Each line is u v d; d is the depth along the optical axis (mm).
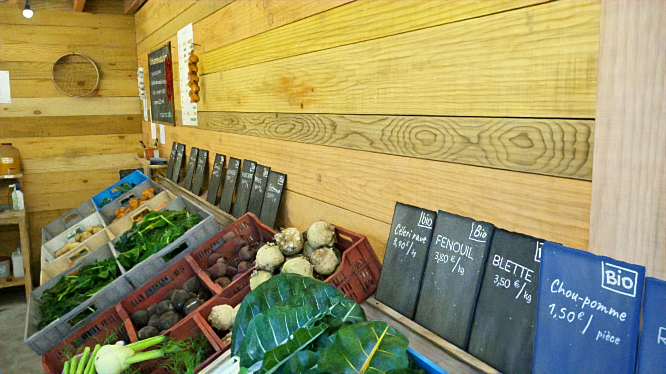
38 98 5430
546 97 1106
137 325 2019
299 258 1695
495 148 1243
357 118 1786
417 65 1477
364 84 1730
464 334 1282
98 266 2440
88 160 5700
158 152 4799
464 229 1343
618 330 822
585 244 1053
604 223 839
